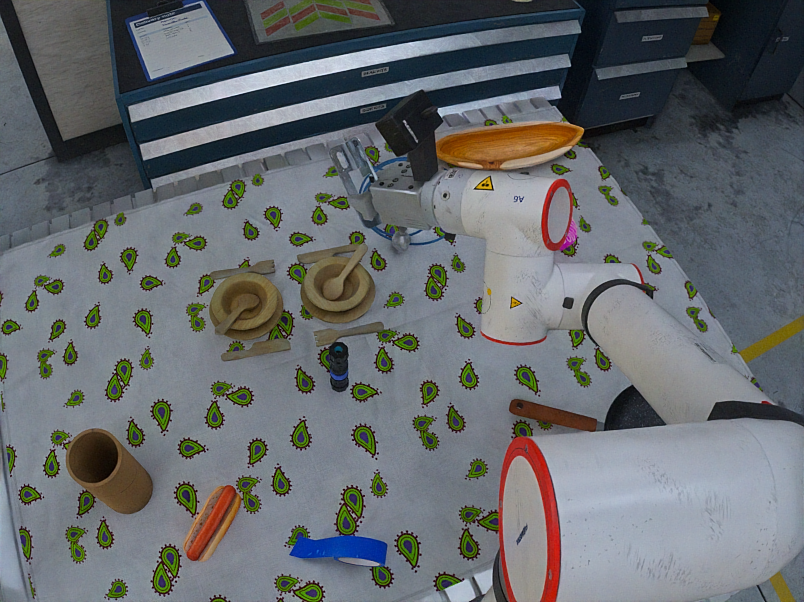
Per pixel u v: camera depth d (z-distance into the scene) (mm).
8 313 1036
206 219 1190
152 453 919
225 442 942
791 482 299
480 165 1254
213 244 1157
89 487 737
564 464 309
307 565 844
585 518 287
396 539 876
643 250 1220
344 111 1634
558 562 279
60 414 938
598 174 1335
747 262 2256
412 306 1108
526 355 1067
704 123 2736
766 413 358
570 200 681
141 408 960
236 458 929
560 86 1884
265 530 869
